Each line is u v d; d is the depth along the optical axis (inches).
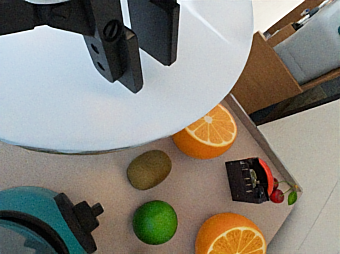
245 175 14.13
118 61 4.44
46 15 2.75
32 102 5.09
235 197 15.42
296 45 39.62
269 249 16.72
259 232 12.22
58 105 5.29
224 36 7.67
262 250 12.44
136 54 4.19
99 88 5.73
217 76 7.21
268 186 13.86
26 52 5.25
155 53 5.43
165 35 4.70
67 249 7.33
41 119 5.09
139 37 5.44
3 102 4.85
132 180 12.24
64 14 2.91
